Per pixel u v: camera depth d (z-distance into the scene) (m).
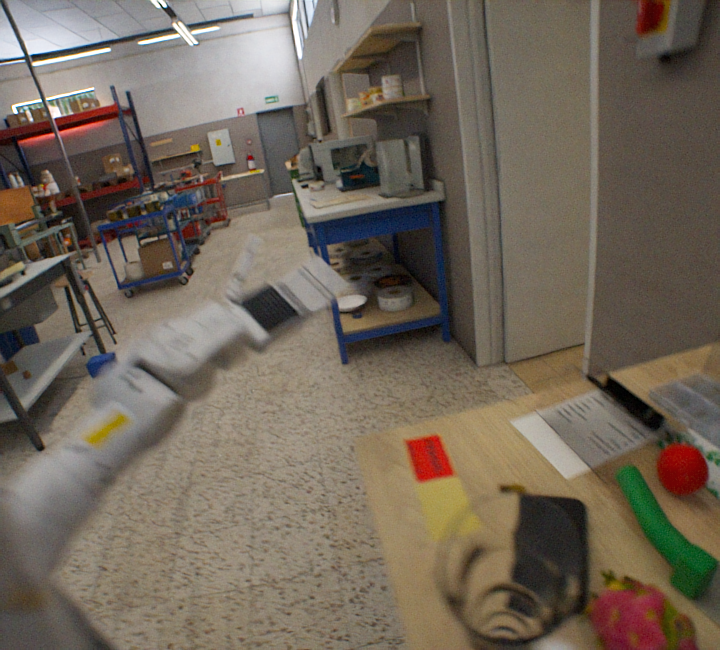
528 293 2.306
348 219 2.392
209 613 1.369
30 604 0.211
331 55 4.936
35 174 9.427
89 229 7.085
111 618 1.379
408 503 0.590
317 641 1.245
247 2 7.846
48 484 0.428
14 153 9.157
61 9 6.441
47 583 0.265
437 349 2.747
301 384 2.621
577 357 2.413
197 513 1.798
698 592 0.389
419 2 2.006
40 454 2.334
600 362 1.327
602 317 1.270
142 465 2.135
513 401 0.752
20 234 6.135
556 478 0.581
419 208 2.430
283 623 1.312
